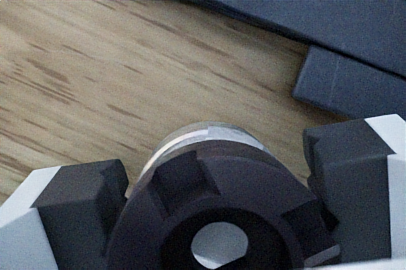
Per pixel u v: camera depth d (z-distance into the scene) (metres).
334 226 0.064
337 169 0.060
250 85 0.093
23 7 0.089
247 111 0.093
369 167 0.060
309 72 0.080
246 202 0.053
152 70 0.092
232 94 0.093
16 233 0.060
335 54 0.080
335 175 0.060
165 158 0.062
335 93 0.080
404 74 0.080
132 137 0.093
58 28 0.090
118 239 0.053
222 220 0.060
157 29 0.091
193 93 0.092
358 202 0.062
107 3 0.090
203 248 0.070
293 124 0.094
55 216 0.064
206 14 0.091
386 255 0.064
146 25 0.090
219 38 0.091
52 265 0.066
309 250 0.056
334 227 0.063
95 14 0.090
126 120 0.093
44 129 0.093
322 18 0.078
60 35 0.090
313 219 0.061
